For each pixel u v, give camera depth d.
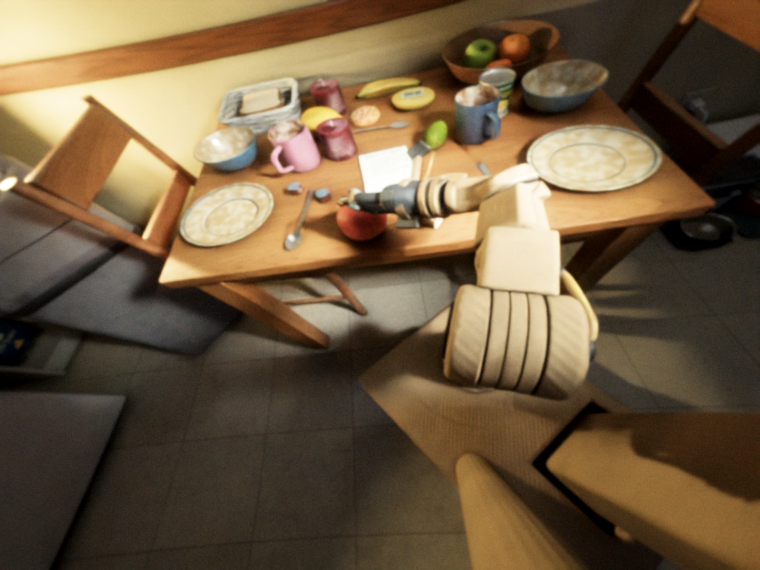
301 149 0.639
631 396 0.963
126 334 0.996
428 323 0.609
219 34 0.746
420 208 0.378
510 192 0.272
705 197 0.485
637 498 0.248
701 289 1.103
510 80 0.613
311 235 0.585
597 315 1.112
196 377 1.248
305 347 1.239
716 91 0.996
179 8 0.716
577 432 0.451
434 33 0.781
